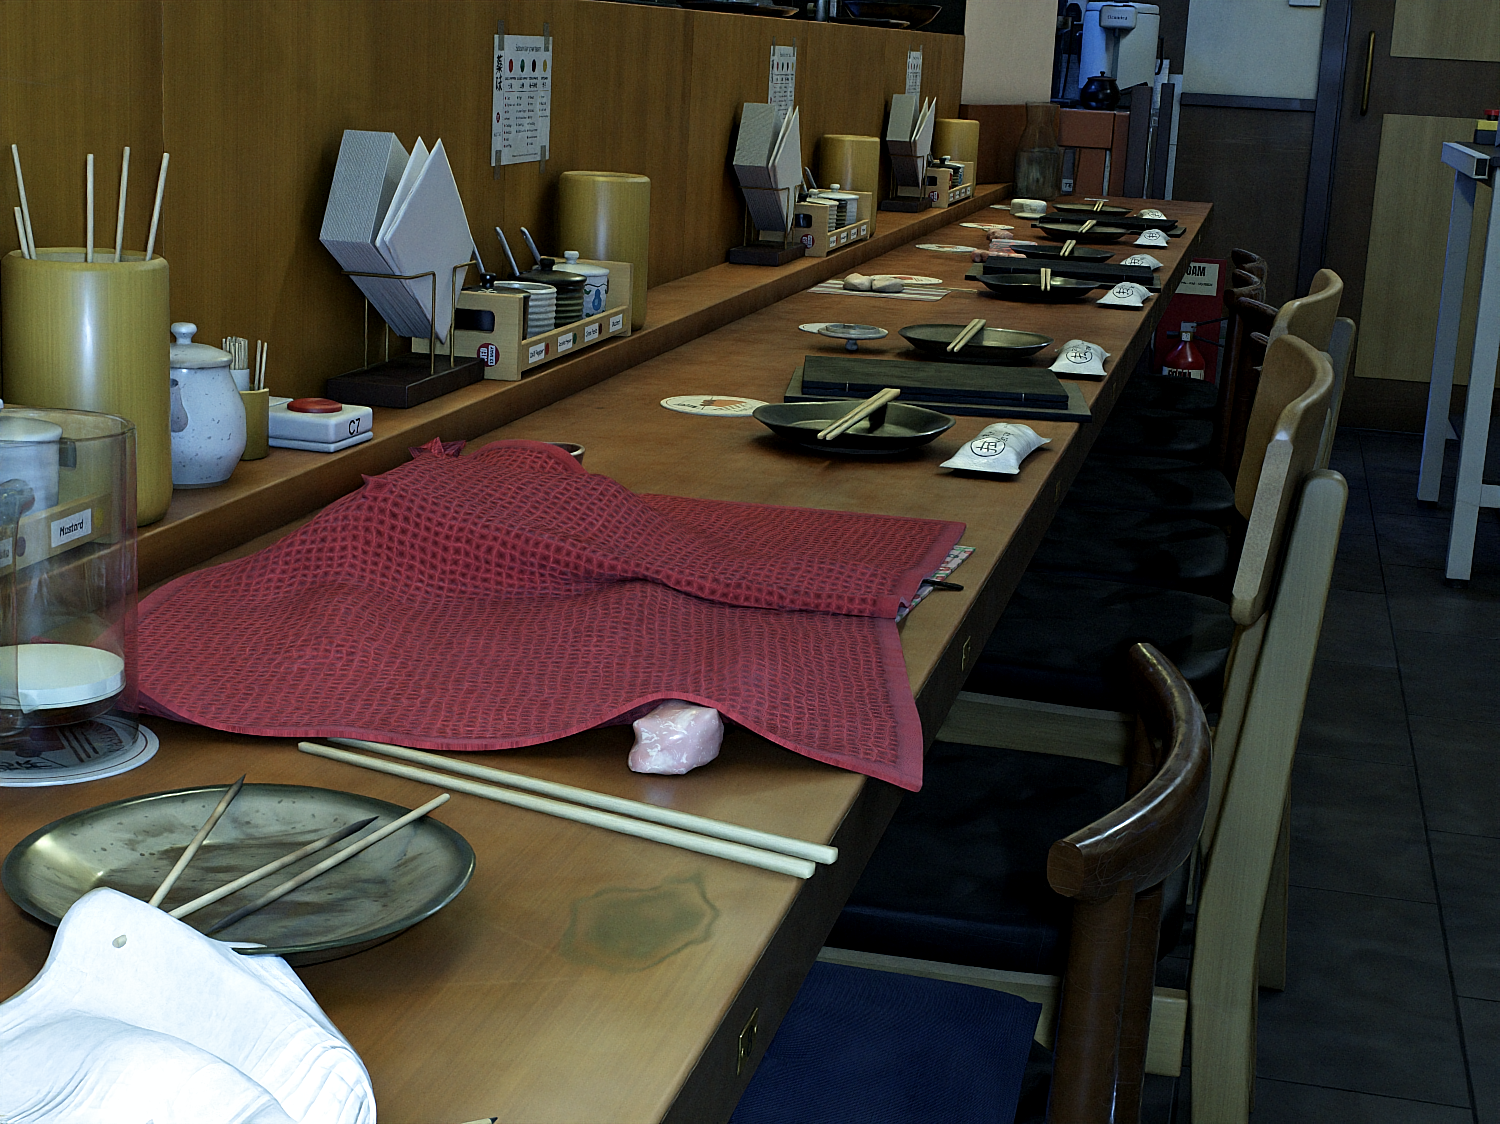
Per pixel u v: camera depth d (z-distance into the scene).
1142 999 1.374
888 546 1.356
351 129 1.627
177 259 1.390
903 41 3.861
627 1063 0.669
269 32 1.482
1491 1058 2.456
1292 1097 2.339
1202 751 1.181
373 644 1.076
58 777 0.885
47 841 0.769
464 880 0.747
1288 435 1.462
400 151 1.594
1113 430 3.722
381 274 1.604
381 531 1.189
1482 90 6.414
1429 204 6.506
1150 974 1.373
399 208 1.572
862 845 0.952
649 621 1.134
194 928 0.727
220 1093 0.602
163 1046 0.615
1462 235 5.393
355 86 1.626
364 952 0.739
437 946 0.747
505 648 1.091
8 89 1.188
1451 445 6.511
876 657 1.113
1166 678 1.303
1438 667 4.065
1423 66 6.438
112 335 1.163
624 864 0.829
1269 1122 2.281
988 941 1.588
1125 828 1.050
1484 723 3.728
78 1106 0.606
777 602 1.184
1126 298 2.757
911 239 3.557
